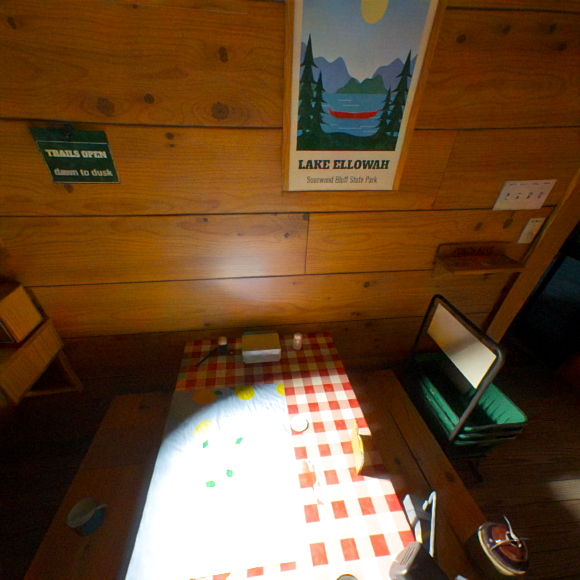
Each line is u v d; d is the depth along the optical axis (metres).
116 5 0.715
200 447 0.901
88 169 0.888
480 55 0.858
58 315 1.183
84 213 0.970
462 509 1.023
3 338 1.022
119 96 0.808
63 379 1.387
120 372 1.407
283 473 0.839
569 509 1.428
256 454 0.885
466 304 1.427
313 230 1.105
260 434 0.941
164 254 1.087
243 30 0.762
